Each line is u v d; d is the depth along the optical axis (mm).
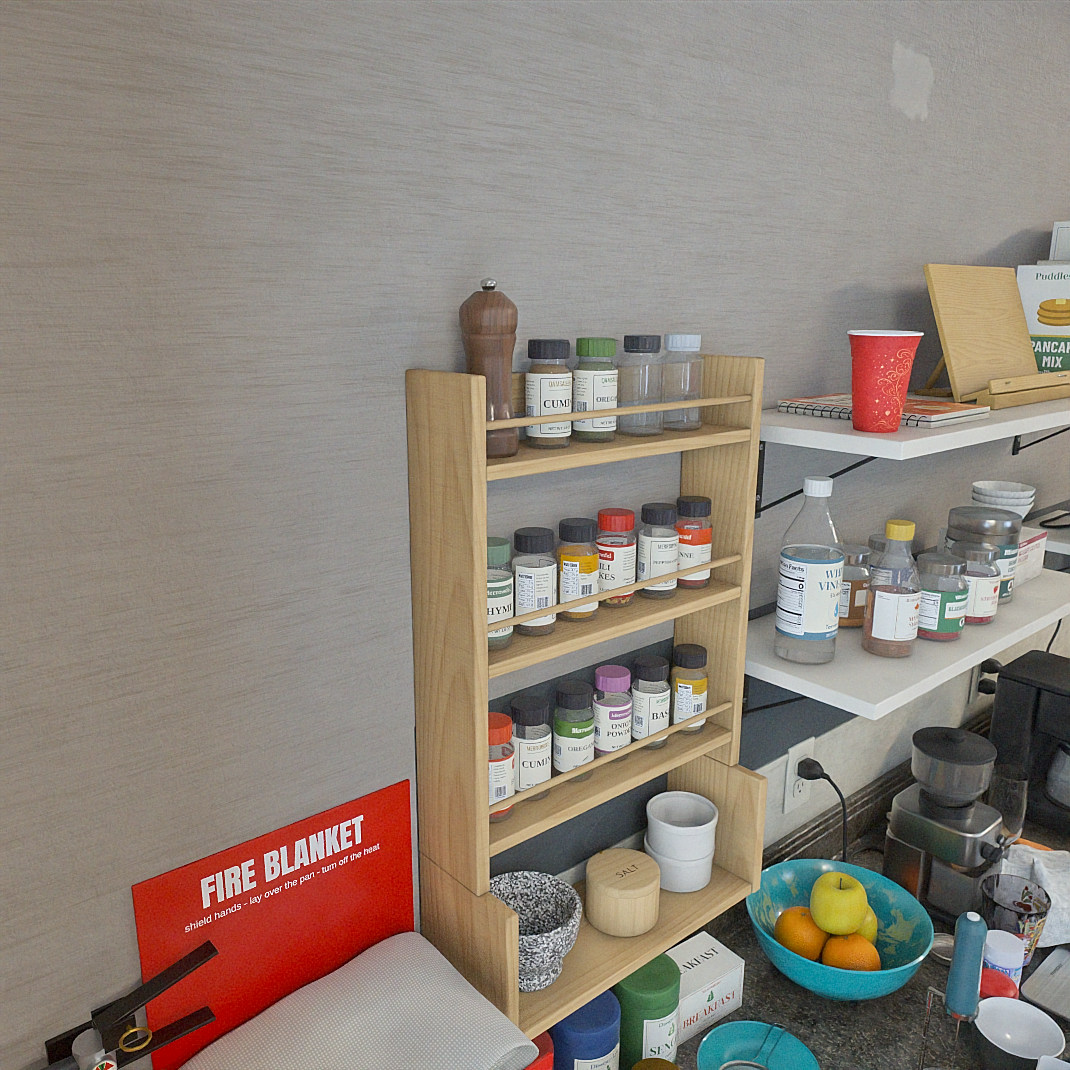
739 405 1078
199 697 799
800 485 1348
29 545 688
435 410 842
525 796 942
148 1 671
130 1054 758
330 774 903
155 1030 826
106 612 734
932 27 1347
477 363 849
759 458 1260
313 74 761
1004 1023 1193
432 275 872
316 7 752
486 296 837
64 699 725
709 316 1144
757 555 1310
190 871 819
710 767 1202
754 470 1086
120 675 751
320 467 833
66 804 742
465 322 842
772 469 1294
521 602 941
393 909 983
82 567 716
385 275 840
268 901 878
